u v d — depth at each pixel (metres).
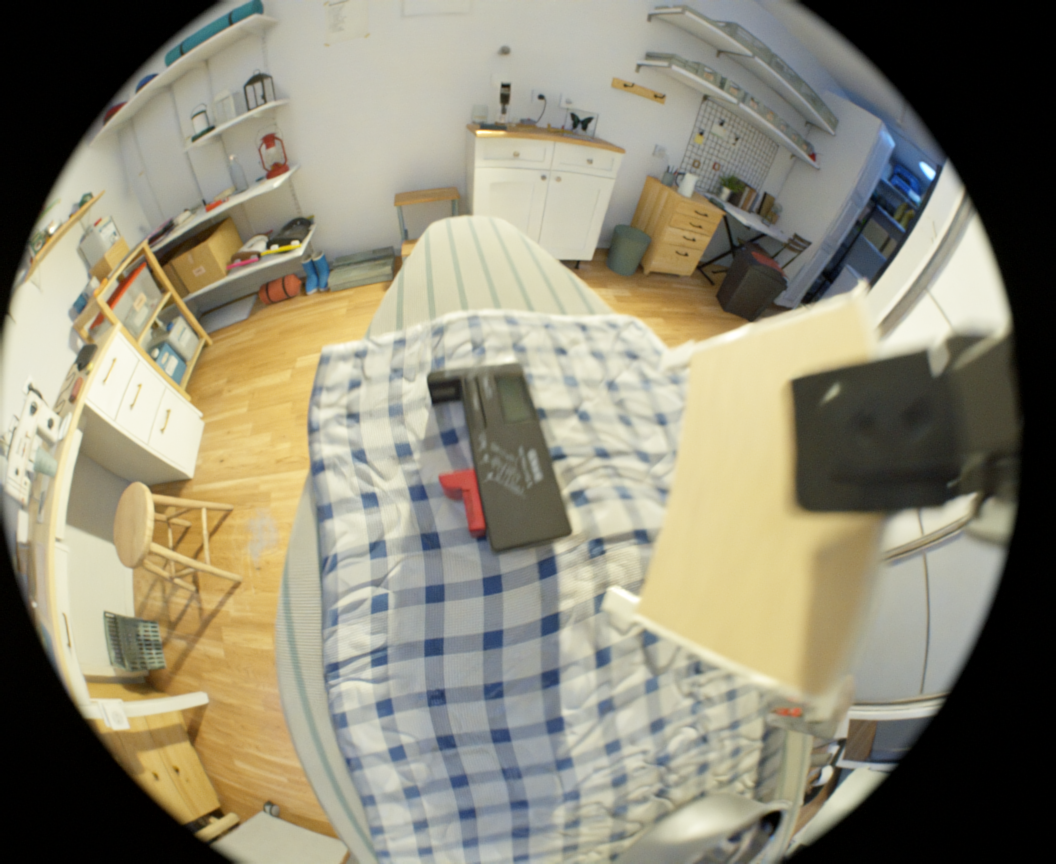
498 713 0.110
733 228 1.860
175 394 0.818
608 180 1.198
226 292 1.439
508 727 0.106
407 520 0.156
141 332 0.704
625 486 0.176
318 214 1.301
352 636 0.121
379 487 0.163
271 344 1.314
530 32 0.606
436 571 0.145
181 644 0.545
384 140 1.052
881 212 0.894
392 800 0.071
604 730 0.105
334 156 1.031
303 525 0.148
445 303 0.243
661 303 1.719
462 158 1.267
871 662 0.382
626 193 1.600
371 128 0.965
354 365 0.203
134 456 0.613
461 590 0.141
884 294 0.655
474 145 0.978
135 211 0.495
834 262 1.944
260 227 1.194
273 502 0.941
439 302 0.243
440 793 0.079
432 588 0.140
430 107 0.949
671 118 1.060
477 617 0.135
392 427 0.183
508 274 0.271
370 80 0.712
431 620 0.132
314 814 0.301
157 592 0.613
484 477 0.145
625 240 1.586
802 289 1.778
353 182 1.213
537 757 0.096
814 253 1.378
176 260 0.812
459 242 0.298
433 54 0.668
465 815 0.071
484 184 1.149
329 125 0.859
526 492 0.143
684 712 0.107
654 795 0.075
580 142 0.986
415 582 0.141
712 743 0.091
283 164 0.856
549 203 1.298
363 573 0.139
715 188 1.519
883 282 0.635
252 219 1.123
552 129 1.034
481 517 0.136
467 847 0.053
